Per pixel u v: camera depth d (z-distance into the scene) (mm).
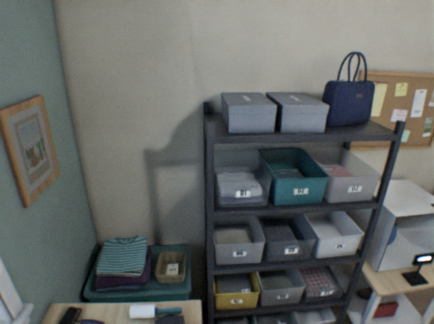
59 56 1283
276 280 1705
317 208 1268
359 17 1349
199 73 1401
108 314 1091
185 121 1497
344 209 1286
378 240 1503
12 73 924
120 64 1348
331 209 1278
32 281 1003
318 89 1487
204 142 1502
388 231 1418
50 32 1187
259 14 1311
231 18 1308
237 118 1102
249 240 1544
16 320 856
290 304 1573
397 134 1150
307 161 1469
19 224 950
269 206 1274
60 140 1299
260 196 1308
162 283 1454
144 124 1483
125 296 1364
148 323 1062
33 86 1063
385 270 1519
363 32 1381
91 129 1467
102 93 1397
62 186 1307
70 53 1304
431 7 1349
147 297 1401
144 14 1267
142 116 1465
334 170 1512
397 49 1430
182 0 1257
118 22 1270
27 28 1005
